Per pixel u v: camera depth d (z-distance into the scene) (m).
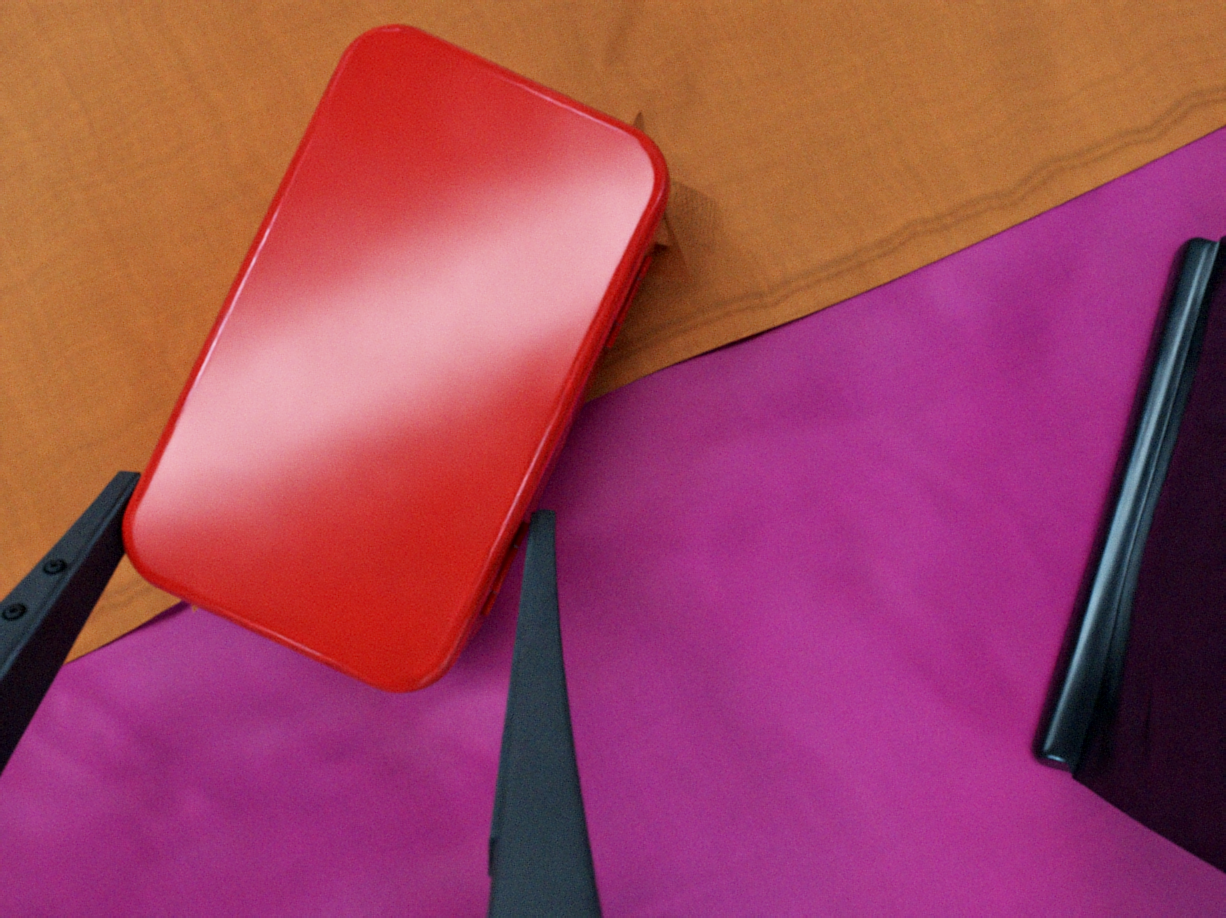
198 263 0.193
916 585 0.196
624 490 0.195
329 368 0.154
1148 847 0.196
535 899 0.108
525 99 0.155
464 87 0.155
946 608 0.196
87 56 0.194
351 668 0.153
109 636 0.191
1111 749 0.179
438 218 0.155
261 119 0.194
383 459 0.154
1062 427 0.197
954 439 0.197
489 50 0.194
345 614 0.153
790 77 0.197
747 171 0.196
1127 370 0.198
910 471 0.196
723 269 0.193
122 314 0.189
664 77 0.196
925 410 0.197
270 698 0.193
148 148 0.194
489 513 0.154
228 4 0.194
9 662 0.127
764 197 0.196
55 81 0.193
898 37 0.197
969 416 0.197
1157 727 0.166
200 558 0.153
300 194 0.154
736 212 0.195
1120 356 0.198
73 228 0.190
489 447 0.154
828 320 0.197
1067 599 0.197
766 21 0.197
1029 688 0.196
